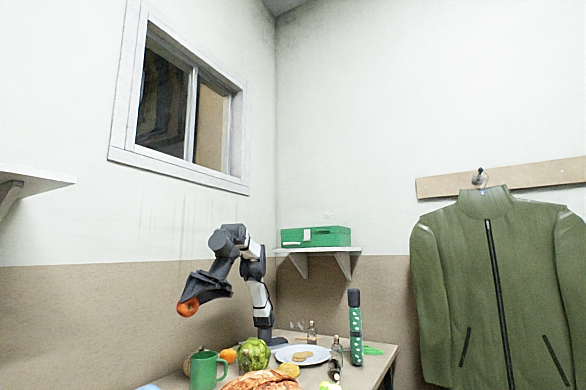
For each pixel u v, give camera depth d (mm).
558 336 872
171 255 1028
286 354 1087
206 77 1377
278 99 1805
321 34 1723
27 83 722
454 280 1024
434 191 1246
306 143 1644
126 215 902
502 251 975
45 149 739
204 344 1110
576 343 848
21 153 696
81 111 823
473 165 1207
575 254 878
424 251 1092
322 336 1341
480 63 1260
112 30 932
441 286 1038
